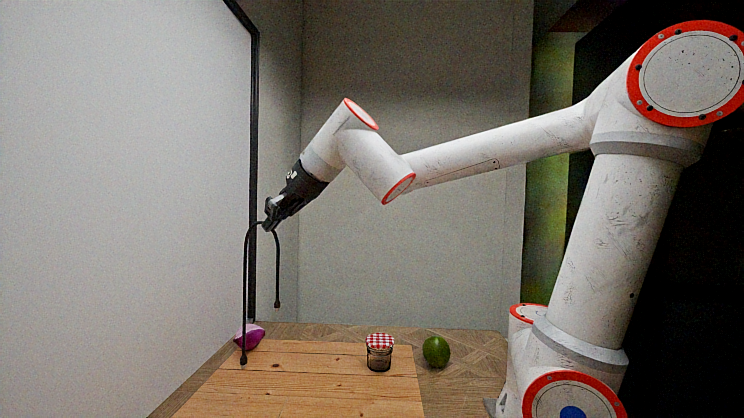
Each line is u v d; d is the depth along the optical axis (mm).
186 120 693
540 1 1856
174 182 659
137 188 561
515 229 1661
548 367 412
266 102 1226
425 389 711
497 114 1645
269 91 1252
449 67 1647
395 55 1658
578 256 416
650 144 364
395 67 1660
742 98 335
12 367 378
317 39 1674
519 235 1661
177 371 688
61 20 422
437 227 1681
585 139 527
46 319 414
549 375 399
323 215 1707
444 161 591
